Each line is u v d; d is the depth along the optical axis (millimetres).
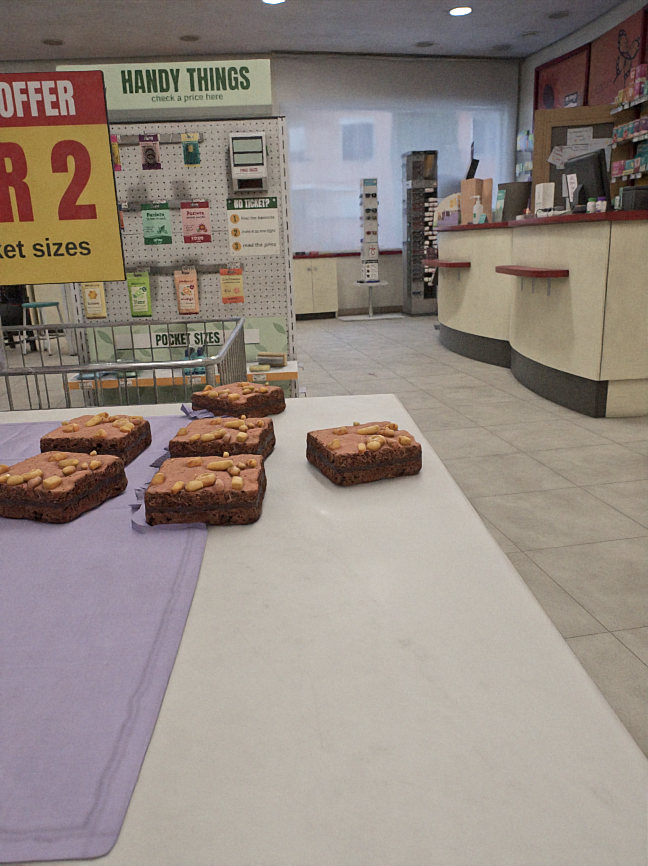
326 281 8245
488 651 262
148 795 200
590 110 6477
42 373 808
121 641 277
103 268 779
